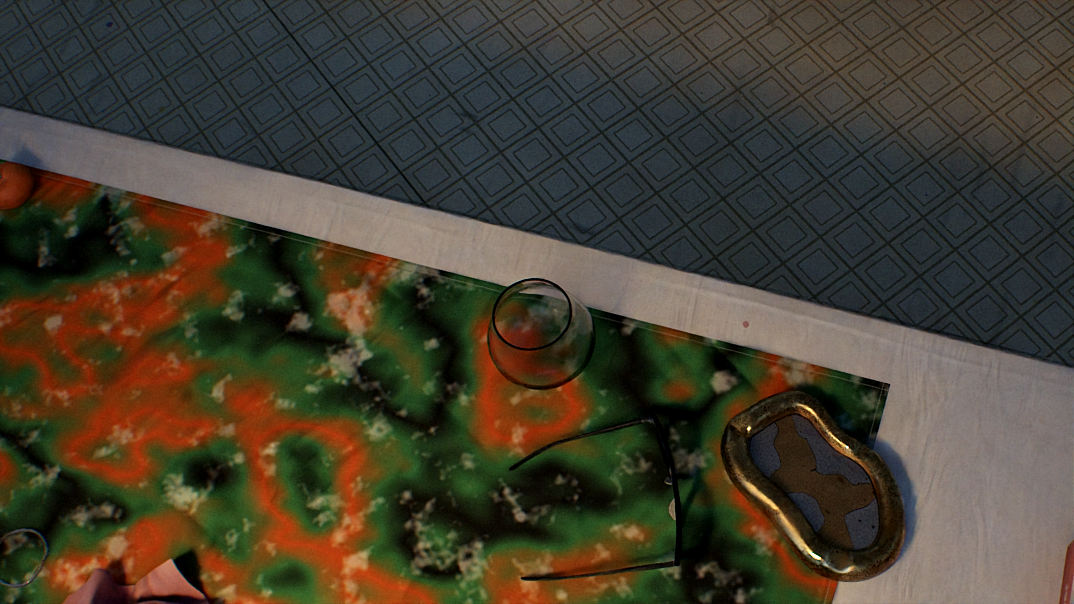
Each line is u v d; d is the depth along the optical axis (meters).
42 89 2.237
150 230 1.275
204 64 2.248
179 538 1.151
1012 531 1.149
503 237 1.267
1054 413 1.191
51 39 2.281
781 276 2.070
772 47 2.239
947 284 2.061
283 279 1.251
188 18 2.289
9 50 2.275
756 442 1.174
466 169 2.153
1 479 1.174
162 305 1.242
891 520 1.129
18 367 1.218
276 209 1.283
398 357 1.217
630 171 2.147
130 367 1.217
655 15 2.269
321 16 2.282
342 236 1.270
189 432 1.191
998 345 2.020
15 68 2.258
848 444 1.159
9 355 1.223
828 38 2.246
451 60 2.239
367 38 2.261
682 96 2.202
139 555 1.145
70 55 2.265
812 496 1.154
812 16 2.264
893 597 1.127
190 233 1.272
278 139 2.183
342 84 2.224
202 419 1.195
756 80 2.213
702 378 1.206
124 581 1.136
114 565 1.141
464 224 1.273
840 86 2.207
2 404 1.203
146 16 2.294
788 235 2.098
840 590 1.130
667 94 2.204
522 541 1.148
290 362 1.217
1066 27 2.253
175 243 1.268
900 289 2.059
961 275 2.067
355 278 1.250
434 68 2.233
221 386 1.208
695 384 1.204
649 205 2.122
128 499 1.166
